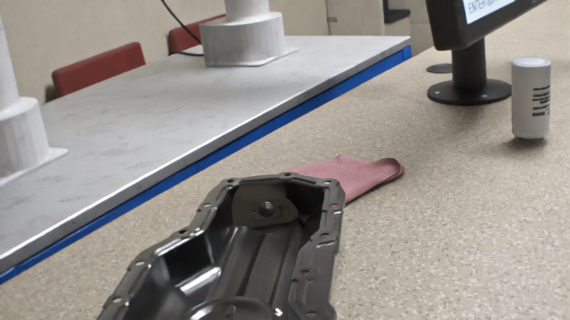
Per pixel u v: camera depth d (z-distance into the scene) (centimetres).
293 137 84.0
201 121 92.4
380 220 60.5
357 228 59.6
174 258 52.0
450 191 64.5
